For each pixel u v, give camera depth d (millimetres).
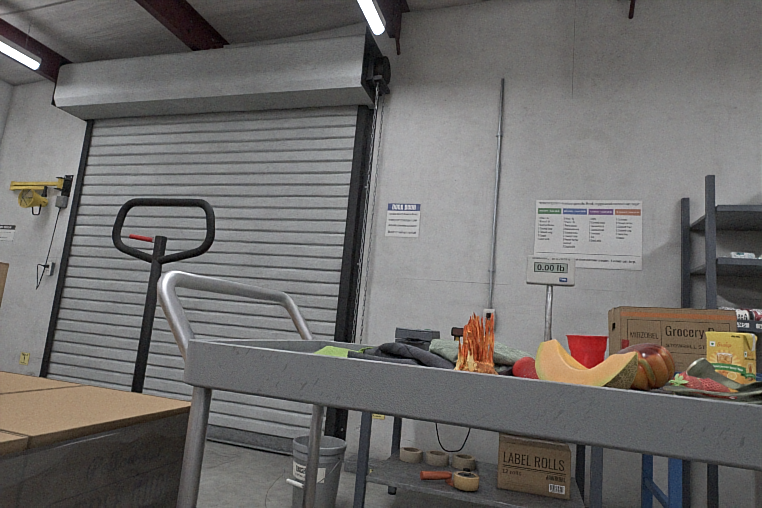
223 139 3801
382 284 3279
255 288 943
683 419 466
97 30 3824
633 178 2926
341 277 3295
